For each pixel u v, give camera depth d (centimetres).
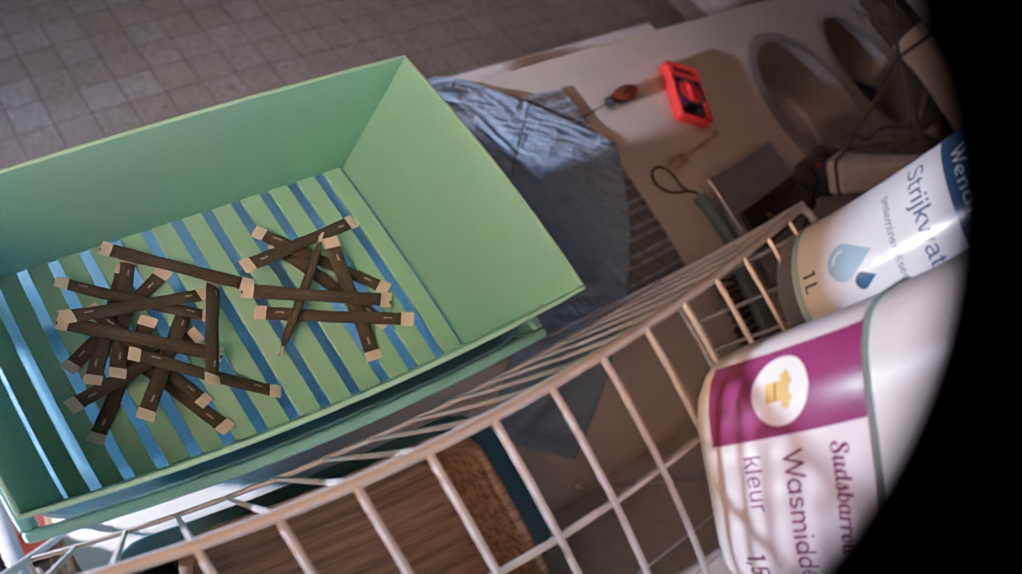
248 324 49.8
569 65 88.6
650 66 90.1
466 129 38.9
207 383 47.6
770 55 102.8
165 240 52.9
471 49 205.4
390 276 57.8
